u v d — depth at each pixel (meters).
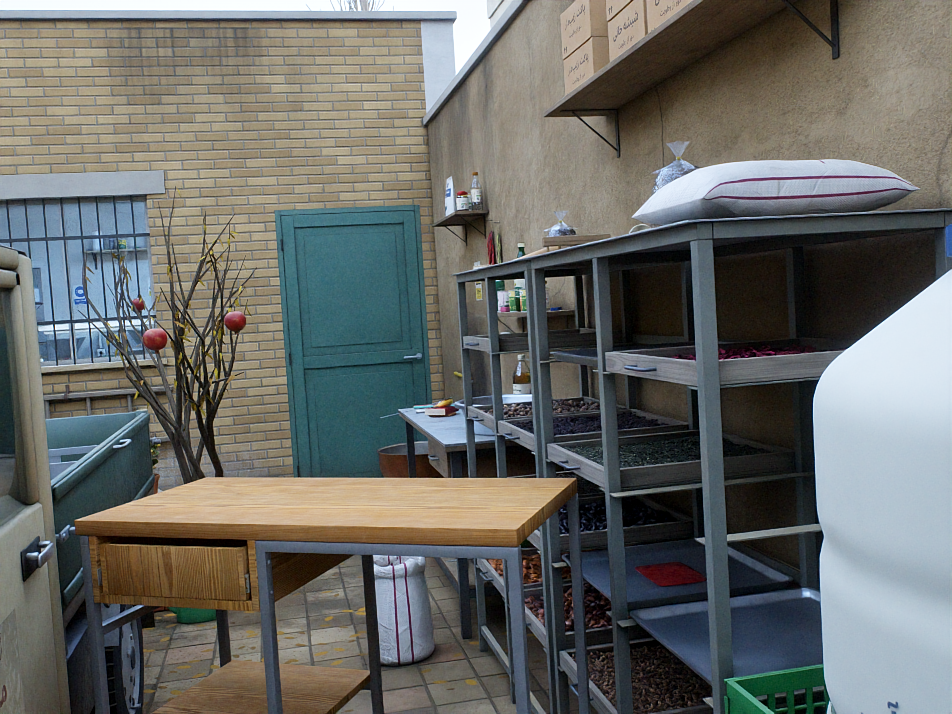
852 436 0.933
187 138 6.952
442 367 7.421
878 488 0.896
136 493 3.475
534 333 2.759
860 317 2.096
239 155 7.034
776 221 1.672
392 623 3.743
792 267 2.261
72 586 2.306
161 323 6.967
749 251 2.458
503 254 5.241
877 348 0.974
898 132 1.927
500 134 5.114
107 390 6.908
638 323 3.375
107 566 2.109
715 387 1.661
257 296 7.103
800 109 2.269
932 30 1.809
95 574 2.125
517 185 4.847
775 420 2.489
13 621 1.756
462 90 5.977
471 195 5.531
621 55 2.711
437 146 6.962
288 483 2.428
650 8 2.619
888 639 0.899
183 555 2.040
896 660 0.890
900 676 0.886
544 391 2.689
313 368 7.226
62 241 6.877
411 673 3.677
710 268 1.649
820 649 1.951
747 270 2.577
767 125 2.421
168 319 6.977
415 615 3.771
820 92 2.183
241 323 3.685
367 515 1.991
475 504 2.032
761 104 2.443
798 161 1.780
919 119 1.863
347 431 7.294
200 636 4.262
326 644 4.057
